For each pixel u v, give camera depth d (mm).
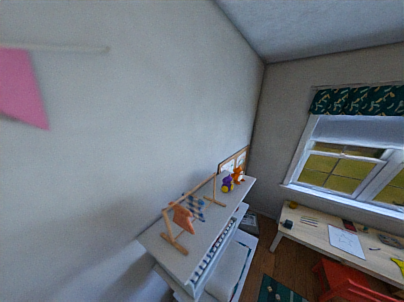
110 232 432
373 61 874
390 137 984
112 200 405
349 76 958
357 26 644
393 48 813
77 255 370
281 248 1524
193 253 468
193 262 441
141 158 444
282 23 624
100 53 285
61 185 298
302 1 497
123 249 497
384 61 851
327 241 1151
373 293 824
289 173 1505
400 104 831
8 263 267
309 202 1544
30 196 264
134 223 503
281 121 1327
